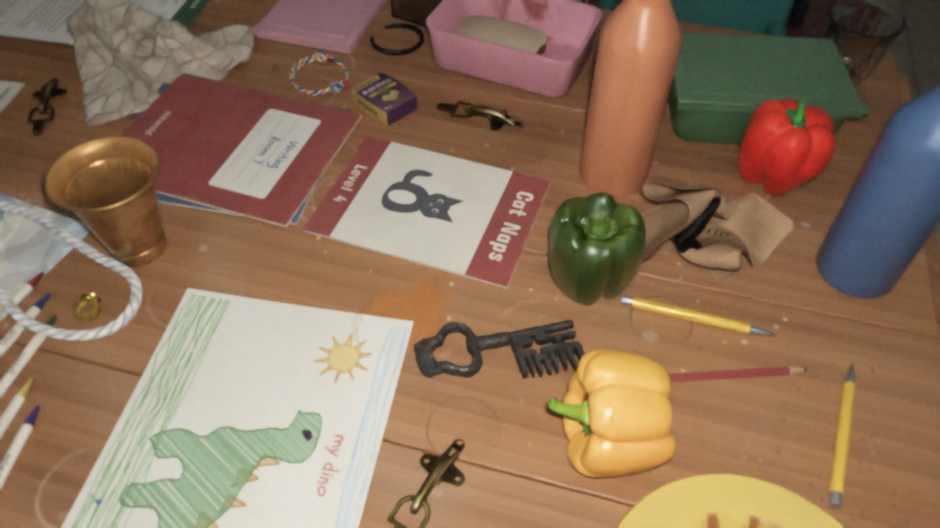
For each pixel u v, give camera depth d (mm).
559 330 649
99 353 635
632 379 522
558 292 684
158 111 833
